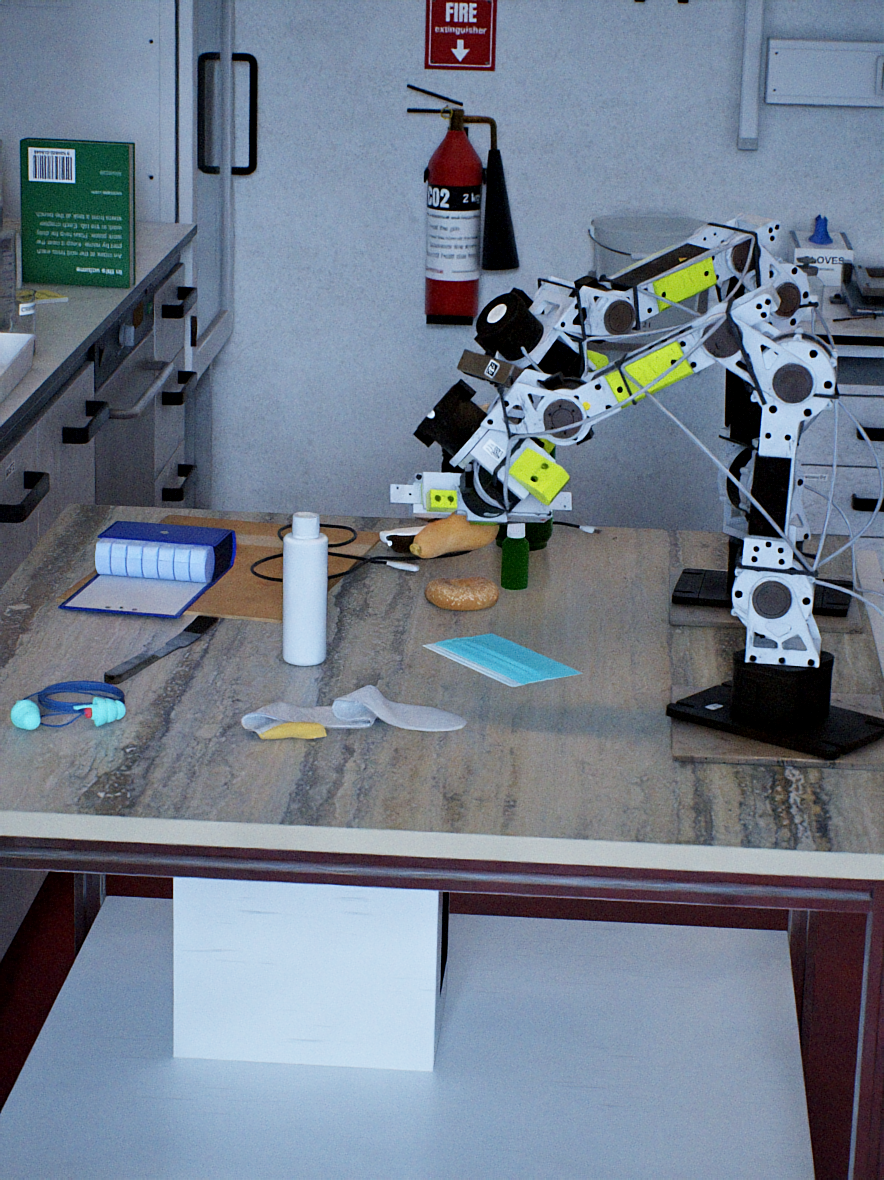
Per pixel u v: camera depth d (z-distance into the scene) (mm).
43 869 2768
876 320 5546
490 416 2946
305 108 6129
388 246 6199
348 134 6138
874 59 5945
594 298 3224
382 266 6212
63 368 4247
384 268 6213
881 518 5564
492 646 3280
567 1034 3611
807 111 6058
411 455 6325
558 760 2921
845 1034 4178
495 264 6066
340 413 6309
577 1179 3241
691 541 3761
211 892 3454
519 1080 3481
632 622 3398
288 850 2743
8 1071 3992
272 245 6216
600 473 6306
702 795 2832
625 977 3785
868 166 6081
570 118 6096
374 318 6245
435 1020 3492
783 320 3357
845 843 2715
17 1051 4054
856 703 3095
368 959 3463
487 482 2992
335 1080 3469
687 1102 3435
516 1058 3540
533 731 3006
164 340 5340
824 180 6096
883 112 6048
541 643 3308
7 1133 3314
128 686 3118
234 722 3010
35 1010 4188
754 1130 3369
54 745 2926
